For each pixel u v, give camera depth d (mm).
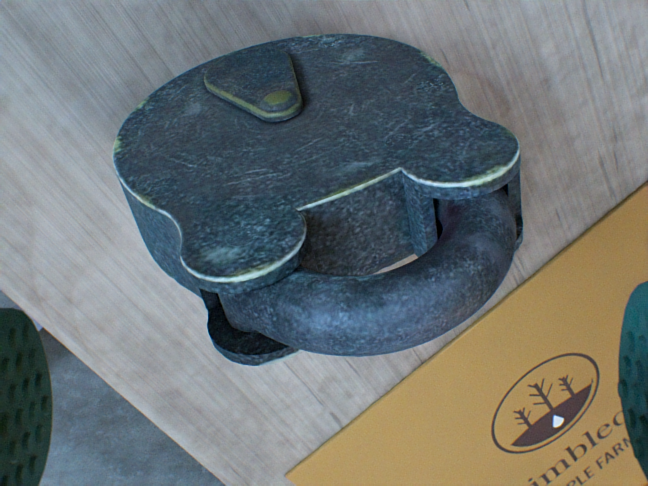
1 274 214
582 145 279
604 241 307
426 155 154
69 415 1389
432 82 176
